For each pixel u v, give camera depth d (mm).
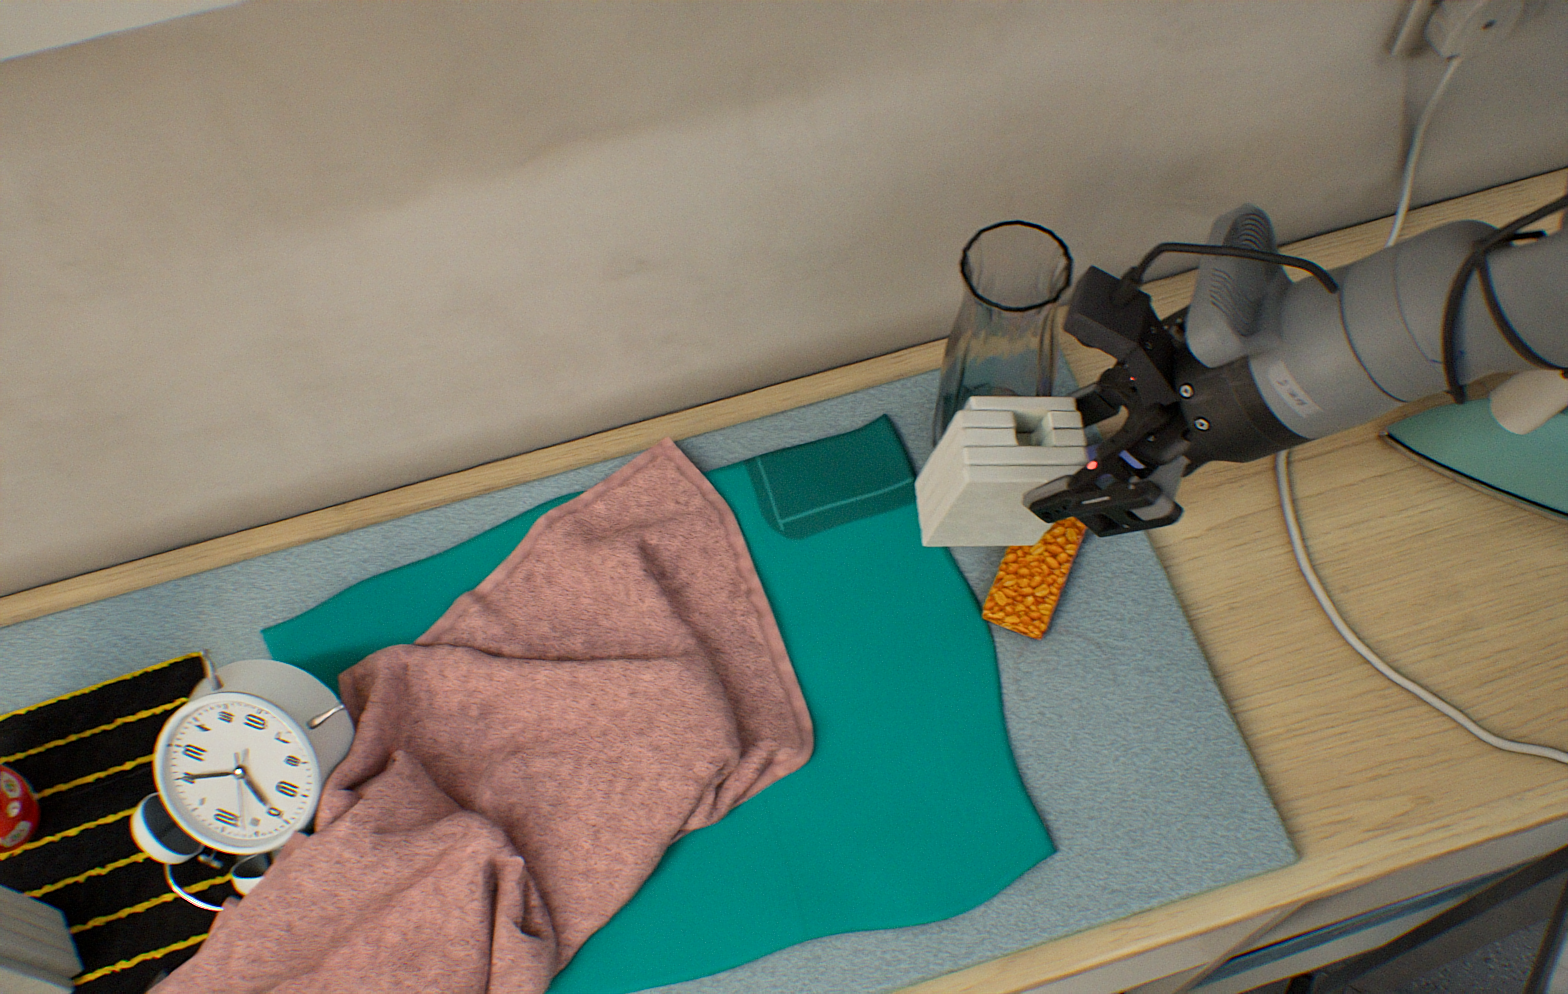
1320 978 1576
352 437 971
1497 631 946
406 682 933
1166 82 893
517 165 793
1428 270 603
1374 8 889
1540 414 922
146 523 988
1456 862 1211
